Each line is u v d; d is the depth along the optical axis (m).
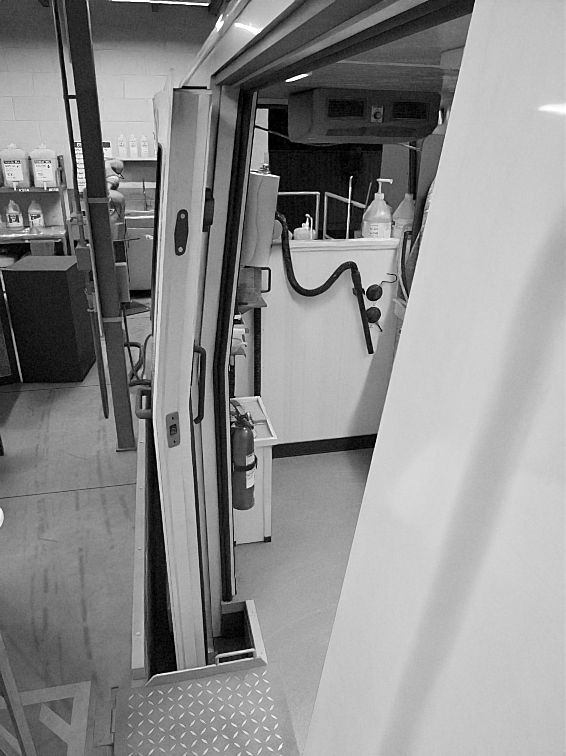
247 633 2.108
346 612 0.396
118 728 1.677
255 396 2.590
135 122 5.804
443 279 0.284
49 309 3.766
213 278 1.639
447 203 0.283
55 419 3.491
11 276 3.658
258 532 2.446
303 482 2.903
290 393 2.970
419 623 0.296
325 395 3.024
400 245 2.730
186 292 1.397
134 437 3.302
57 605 2.121
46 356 3.905
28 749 1.315
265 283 2.690
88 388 3.917
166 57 5.621
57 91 5.529
